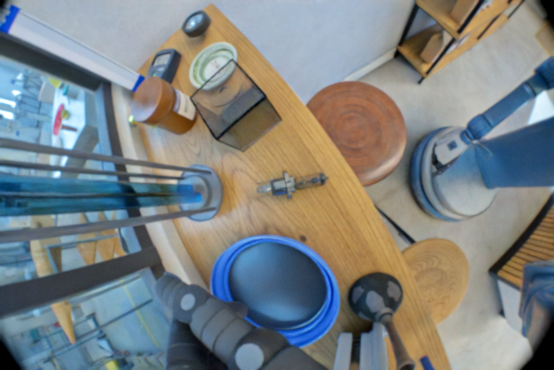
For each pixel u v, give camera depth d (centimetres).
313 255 20.8
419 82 105.5
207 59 30.2
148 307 160.4
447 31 59.1
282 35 58.2
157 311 156.3
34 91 417.3
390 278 19.9
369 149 49.0
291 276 24.1
